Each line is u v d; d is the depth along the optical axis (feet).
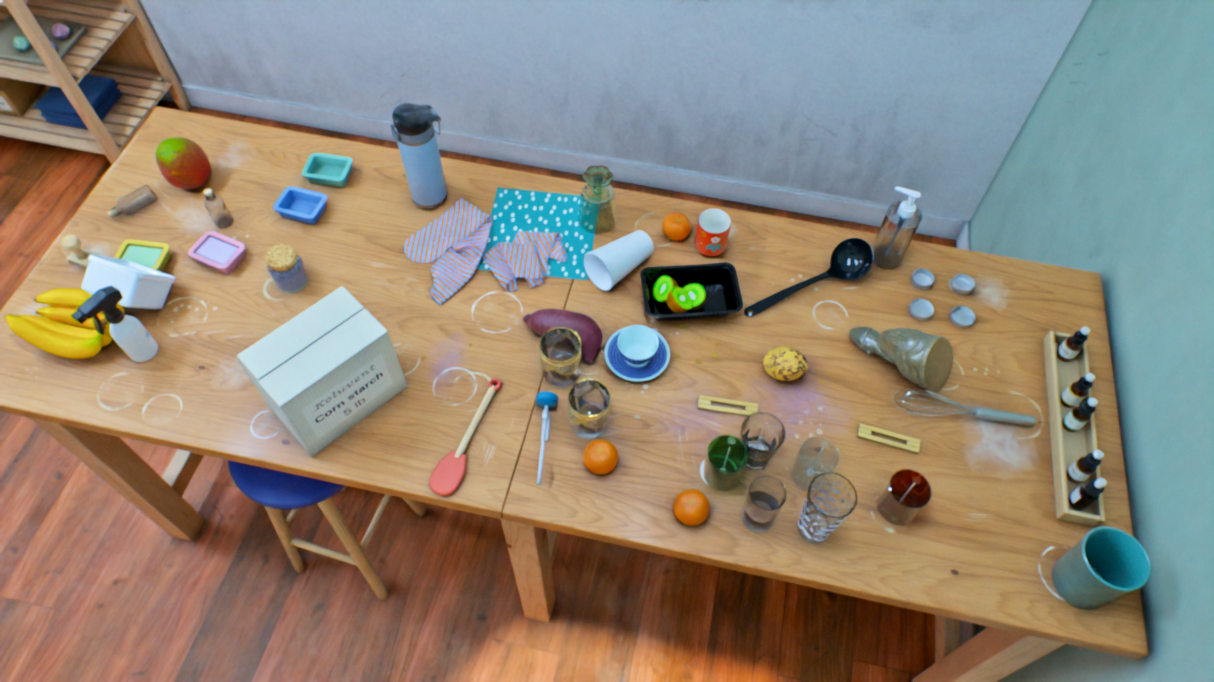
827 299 5.955
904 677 7.393
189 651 7.381
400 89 10.109
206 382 5.479
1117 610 4.807
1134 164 6.069
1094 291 6.046
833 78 8.687
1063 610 4.799
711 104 9.294
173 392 5.434
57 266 5.961
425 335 5.714
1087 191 6.775
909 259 6.170
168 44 10.329
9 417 8.574
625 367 5.573
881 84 8.624
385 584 7.733
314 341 4.899
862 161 9.499
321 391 4.848
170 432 5.279
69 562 7.784
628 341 5.619
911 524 5.057
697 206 6.406
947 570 4.909
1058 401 5.416
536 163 10.590
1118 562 4.746
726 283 5.946
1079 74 7.421
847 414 5.455
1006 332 5.835
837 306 5.924
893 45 8.235
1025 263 6.173
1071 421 5.314
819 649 7.505
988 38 7.967
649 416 5.415
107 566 7.771
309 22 9.567
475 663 7.375
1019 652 5.570
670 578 7.820
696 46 8.722
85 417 5.323
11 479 8.212
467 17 9.041
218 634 7.463
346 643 7.443
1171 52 5.855
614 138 10.015
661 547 4.949
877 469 5.248
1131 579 4.624
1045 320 5.898
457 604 7.648
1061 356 5.654
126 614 7.541
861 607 7.716
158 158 6.037
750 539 4.983
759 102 9.133
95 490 8.168
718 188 10.268
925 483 4.930
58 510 8.052
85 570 7.747
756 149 9.685
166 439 5.254
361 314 5.005
